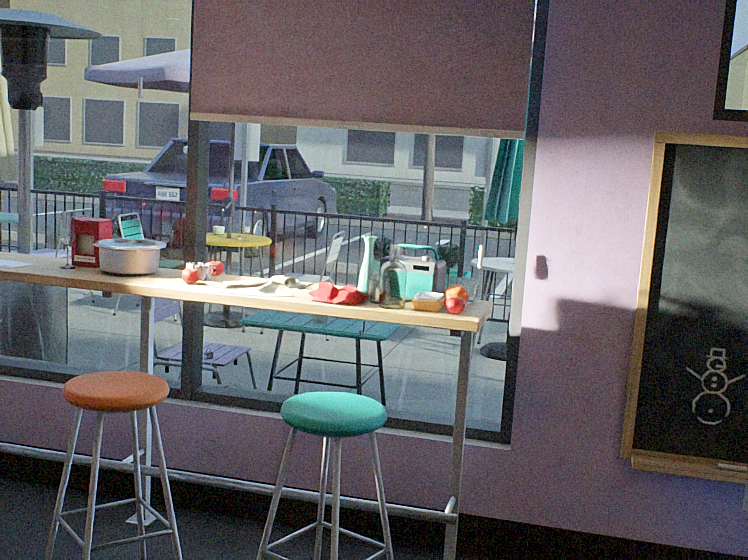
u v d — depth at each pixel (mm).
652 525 3371
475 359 6776
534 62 3302
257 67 3430
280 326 4179
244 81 3450
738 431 3228
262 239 7429
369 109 3350
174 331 7082
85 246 3486
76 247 3476
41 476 3982
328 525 3098
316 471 3669
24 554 3322
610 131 3211
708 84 3112
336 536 2718
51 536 3049
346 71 3350
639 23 3138
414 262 3113
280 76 3414
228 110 3482
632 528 3391
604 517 3411
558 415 3399
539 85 3310
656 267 3217
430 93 3287
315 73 3380
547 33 3216
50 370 4001
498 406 5593
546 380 3391
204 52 3473
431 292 3083
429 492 3565
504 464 3476
